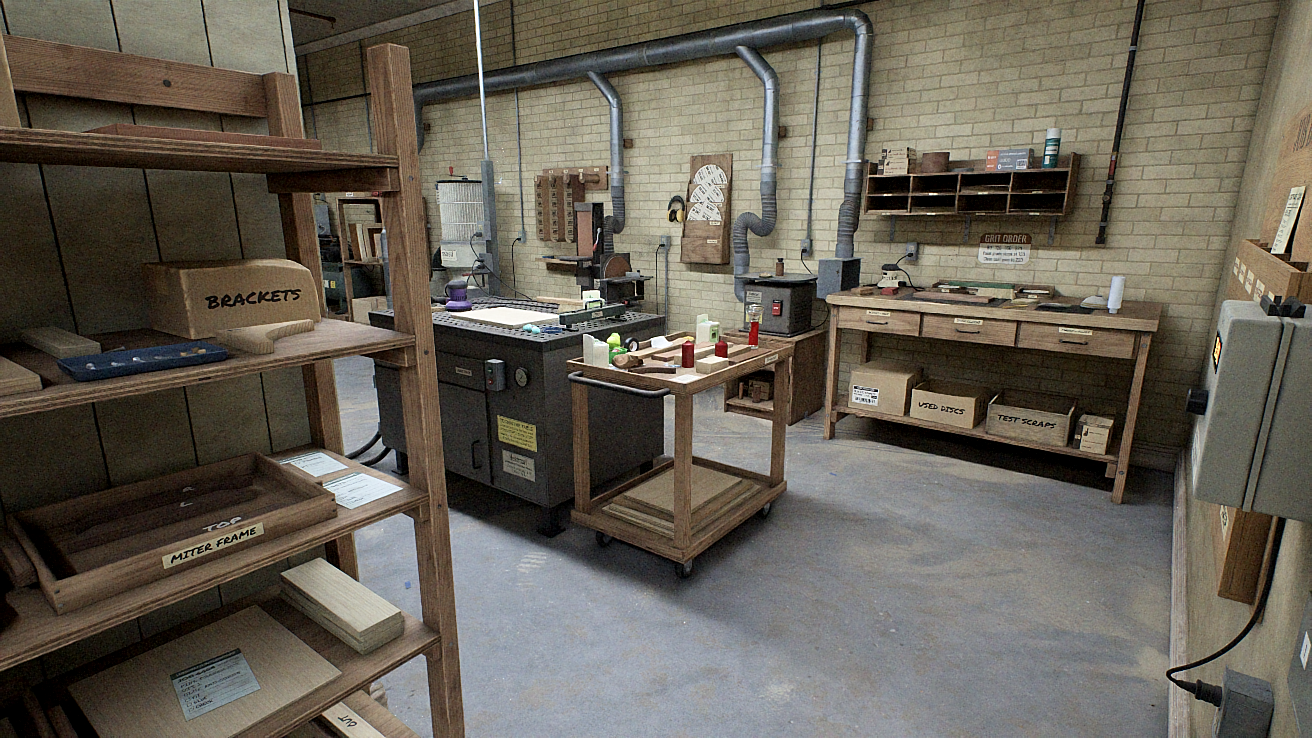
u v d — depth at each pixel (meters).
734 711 1.853
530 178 6.032
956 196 3.637
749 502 2.800
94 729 1.078
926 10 3.826
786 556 2.667
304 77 8.029
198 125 1.278
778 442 2.876
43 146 0.766
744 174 4.717
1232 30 3.094
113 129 0.861
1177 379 3.451
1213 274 3.289
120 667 1.218
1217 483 0.838
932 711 1.856
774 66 4.434
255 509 1.158
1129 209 3.436
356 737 1.419
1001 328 3.283
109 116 1.175
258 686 1.163
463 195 5.792
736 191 4.781
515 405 2.756
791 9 4.294
